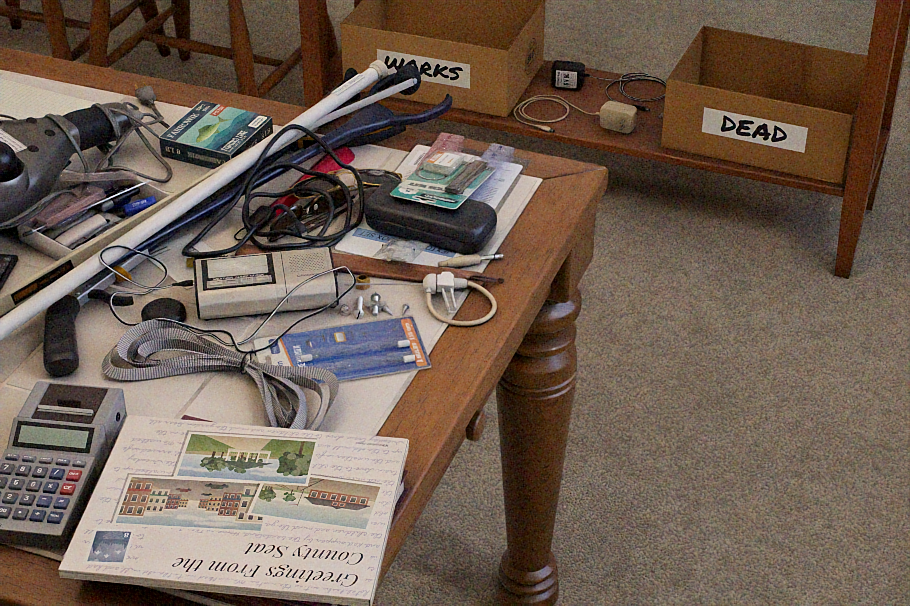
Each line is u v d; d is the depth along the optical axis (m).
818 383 2.911
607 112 3.224
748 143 3.109
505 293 1.832
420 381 1.704
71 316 1.760
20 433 1.578
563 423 2.214
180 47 3.616
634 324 3.051
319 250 1.833
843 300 3.115
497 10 3.434
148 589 1.462
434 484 1.743
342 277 1.856
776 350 2.987
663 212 3.365
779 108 3.042
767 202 3.395
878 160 3.151
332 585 1.416
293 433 1.580
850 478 2.705
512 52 3.226
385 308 1.800
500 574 2.423
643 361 2.961
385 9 3.513
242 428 1.586
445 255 1.889
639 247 3.263
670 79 3.102
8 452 1.570
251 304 1.775
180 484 1.521
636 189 3.437
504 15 3.435
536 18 3.347
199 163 2.049
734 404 2.863
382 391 1.690
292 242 1.914
